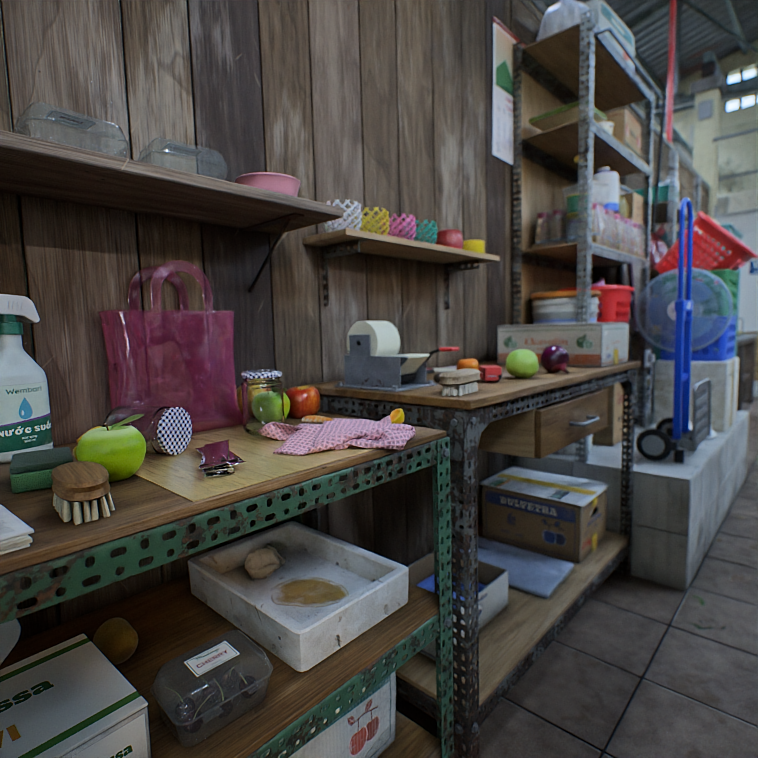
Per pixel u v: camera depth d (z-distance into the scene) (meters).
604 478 1.836
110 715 0.550
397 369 1.075
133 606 0.909
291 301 1.199
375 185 1.398
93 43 0.858
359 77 1.333
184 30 0.975
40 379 0.759
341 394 1.131
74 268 0.853
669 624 1.507
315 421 0.992
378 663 0.761
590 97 1.752
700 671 1.298
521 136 2.012
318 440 0.747
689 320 1.881
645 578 1.768
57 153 0.633
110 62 0.880
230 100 1.055
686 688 1.239
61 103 0.827
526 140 1.953
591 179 1.795
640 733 1.106
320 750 0.812
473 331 1.820
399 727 0.983
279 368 1.182
